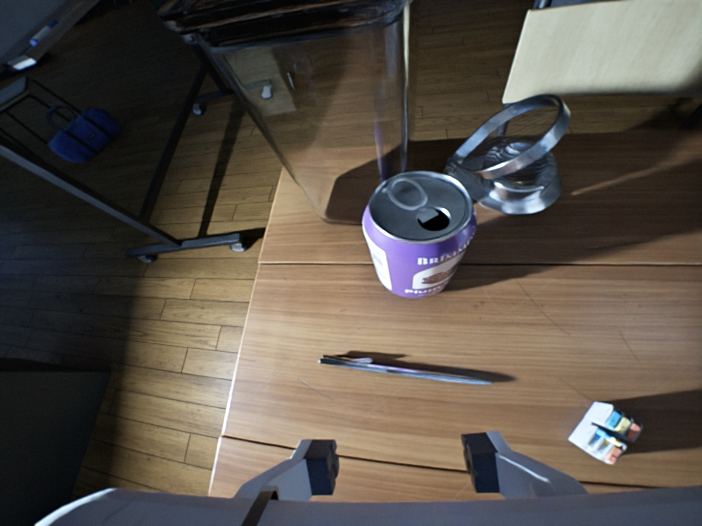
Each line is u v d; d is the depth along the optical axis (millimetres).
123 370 1095
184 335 1109
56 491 867
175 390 1016
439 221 216
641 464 167
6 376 767
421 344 233
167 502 73
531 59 453
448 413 207
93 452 969
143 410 1005
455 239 146
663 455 167
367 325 249
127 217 909
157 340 1124
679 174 248
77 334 1225
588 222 247
